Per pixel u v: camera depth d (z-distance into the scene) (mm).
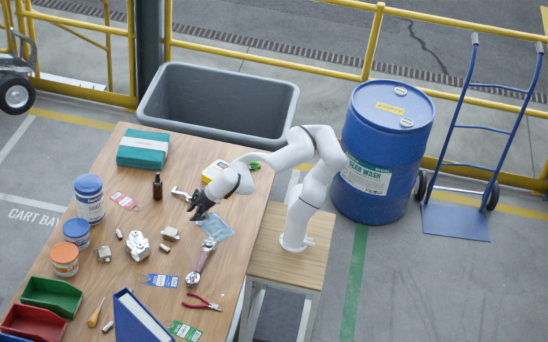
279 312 3489
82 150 4599
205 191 2726
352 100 4015
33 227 4071
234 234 3005
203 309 2702
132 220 3005
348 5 4154
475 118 7302
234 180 2664
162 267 2833
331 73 4475
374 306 3897
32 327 2563
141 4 4435
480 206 4520
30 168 4427
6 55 4850
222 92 4226
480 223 4459
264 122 4303
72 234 2789
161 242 2931
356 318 3824
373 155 3999
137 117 3780
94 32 7774
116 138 3387
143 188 3155
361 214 4297
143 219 3016
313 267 3036
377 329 3785
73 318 2608
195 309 2699
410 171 4117
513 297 4046
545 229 4490
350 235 4278
